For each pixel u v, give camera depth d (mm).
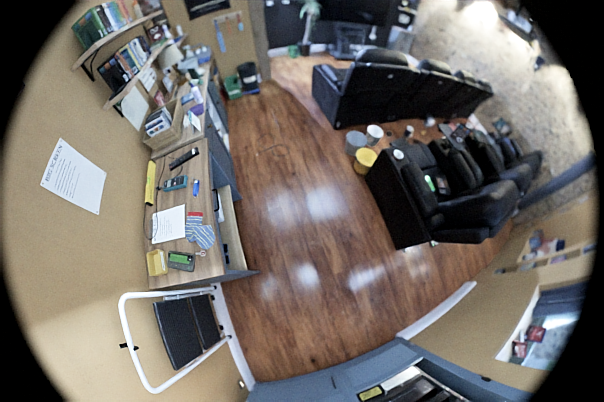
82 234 314
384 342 1173
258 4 1211
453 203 877
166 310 560
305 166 1794
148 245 674
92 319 235
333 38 2672
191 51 1511
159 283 612
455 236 750
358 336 1216
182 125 950
